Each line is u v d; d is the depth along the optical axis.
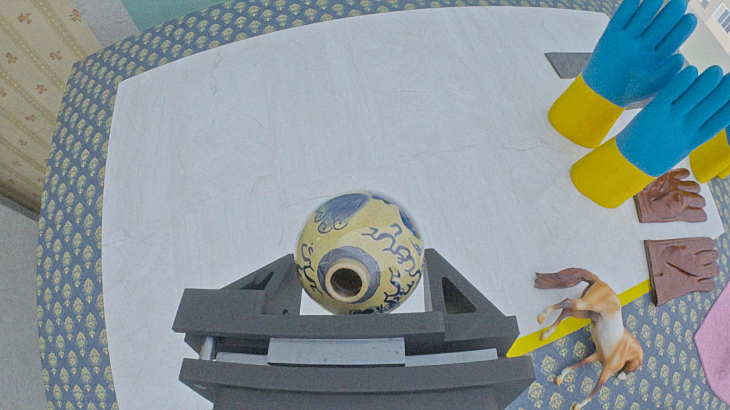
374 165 0.503
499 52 0.585
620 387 0.393
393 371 0.088
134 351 0.411
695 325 0.415
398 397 0.086
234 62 0.574
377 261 0.120
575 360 0.412
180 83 0.562
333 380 0.088
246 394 0.089
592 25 0.638
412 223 0.133
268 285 0.126
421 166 0.503
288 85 0.553
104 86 0.577
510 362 0.086
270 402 0.087
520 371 0.084
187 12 0.724
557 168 0.505
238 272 0.452
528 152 0.514
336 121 0.528
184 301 0.108
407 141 0.517
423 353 0.107
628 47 0.332
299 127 0.525
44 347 0.403
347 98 0.543
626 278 0.445
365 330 0.098
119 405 0.382
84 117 0.552
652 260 0.441
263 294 0.110
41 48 0.585
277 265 0.143
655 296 0.431
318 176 0.498
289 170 0.501
